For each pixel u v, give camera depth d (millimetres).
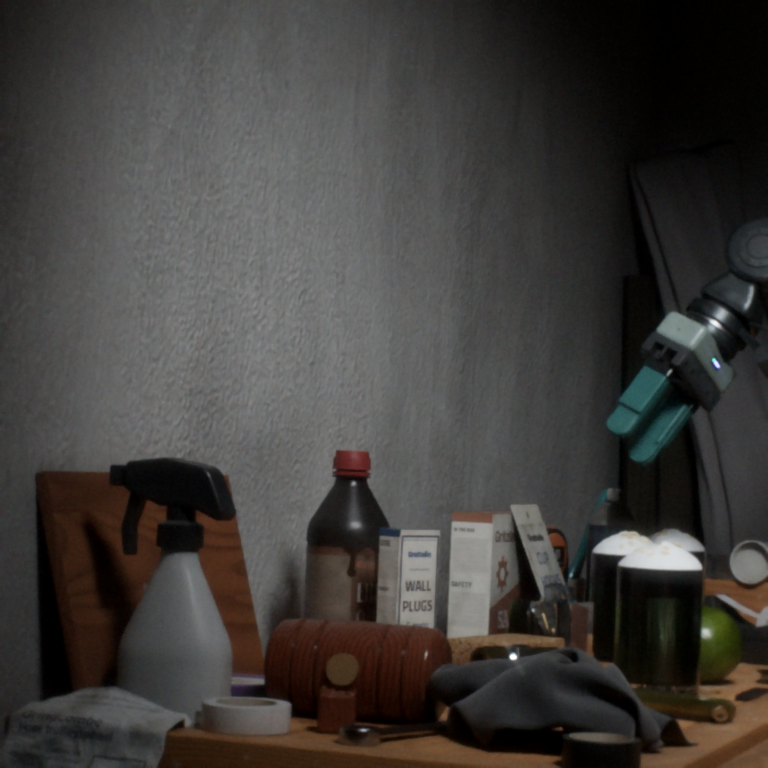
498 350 2462
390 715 1439
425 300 2232
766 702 1682
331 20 1964
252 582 1841
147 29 1628
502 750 1334
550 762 1287
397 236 2151
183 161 1691
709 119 3141
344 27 2000
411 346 2192
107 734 1368
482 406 2412
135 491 1468
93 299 1558
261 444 1849
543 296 2622
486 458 2423
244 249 1808
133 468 1469
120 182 1593
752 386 2850
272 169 1852
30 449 1483
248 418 1822
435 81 2234
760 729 1521
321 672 1441
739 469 2806
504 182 2468
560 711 1308
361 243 2057
